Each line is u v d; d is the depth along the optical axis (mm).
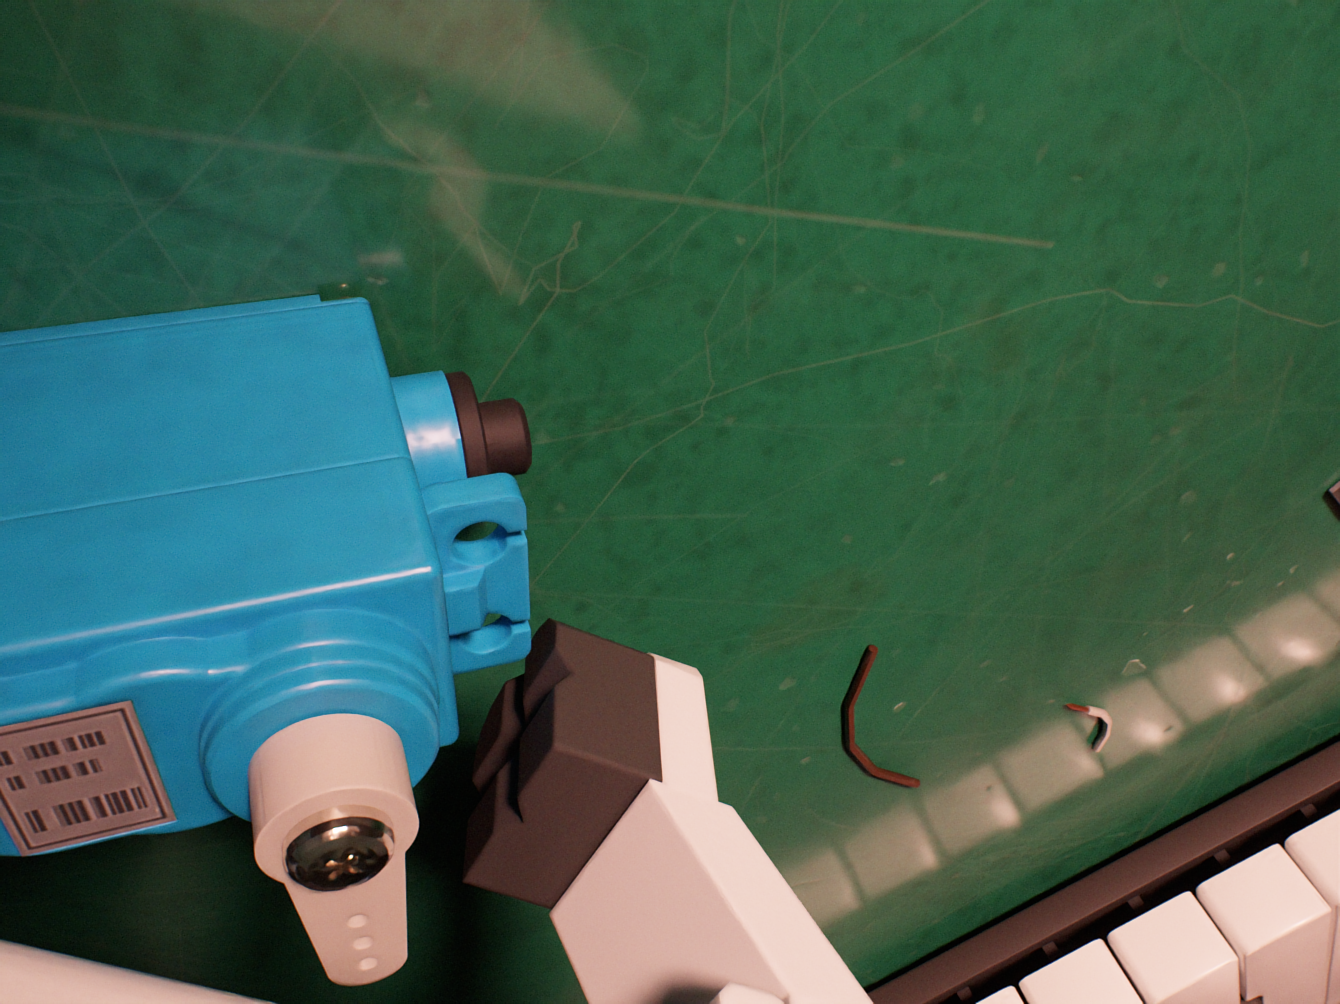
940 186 122
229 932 164
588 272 115
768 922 85
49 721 75
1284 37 124
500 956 193
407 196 103
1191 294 145
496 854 96
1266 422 168
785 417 136
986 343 139
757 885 88
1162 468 167
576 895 98
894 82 112
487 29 96
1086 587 180
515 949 193
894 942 241
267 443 91
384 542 83
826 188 117
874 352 134
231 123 95
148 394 94
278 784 75
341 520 85
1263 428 168
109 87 90
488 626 101
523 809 93
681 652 157
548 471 129
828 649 168
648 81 104
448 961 188
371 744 78
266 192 99
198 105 93
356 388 96
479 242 109
